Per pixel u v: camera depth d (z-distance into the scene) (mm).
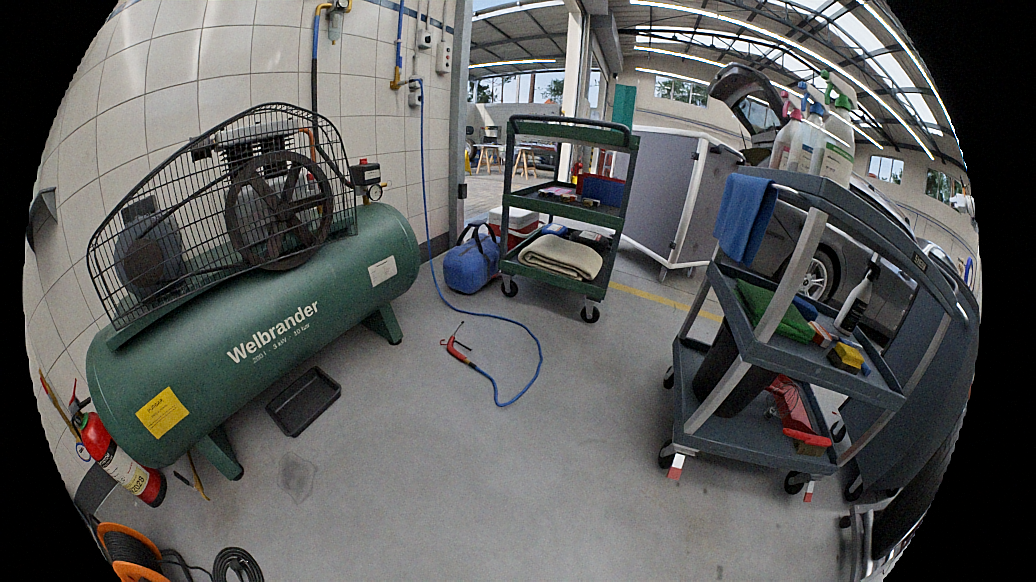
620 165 1842
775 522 351
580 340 1178
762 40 2415
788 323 393
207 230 543
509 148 1035
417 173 1430
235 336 443
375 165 858
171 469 316
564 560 430
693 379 705
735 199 453
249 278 502
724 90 1691
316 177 580
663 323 1313
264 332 515
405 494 562
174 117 294
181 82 255
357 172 838
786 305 299
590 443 737
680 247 1478
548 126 917
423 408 824
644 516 509
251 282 503
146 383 218
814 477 328
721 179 1302
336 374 892
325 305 684
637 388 931
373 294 860
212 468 416
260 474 481
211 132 299
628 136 759
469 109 8490
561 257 1269
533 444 737
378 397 836
